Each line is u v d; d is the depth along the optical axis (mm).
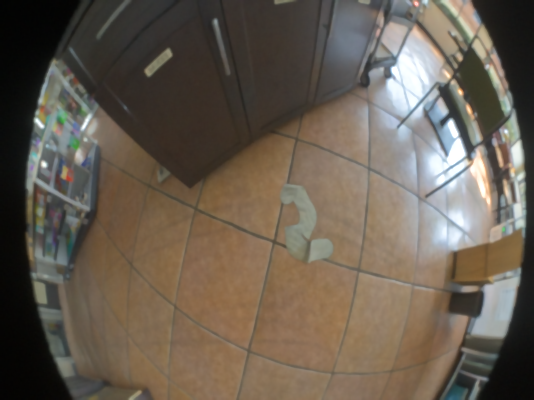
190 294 667
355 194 742
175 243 718
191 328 631
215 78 370
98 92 139
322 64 525
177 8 163
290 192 747
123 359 538
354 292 652
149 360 571
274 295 664
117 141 909
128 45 146
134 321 619
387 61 730
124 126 260
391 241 687
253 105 536
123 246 717
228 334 629
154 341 603
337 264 682
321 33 396
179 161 518
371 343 588
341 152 789
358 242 695
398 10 394
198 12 200
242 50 343
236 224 730
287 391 560
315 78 578
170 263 698
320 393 548
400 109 863
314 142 803
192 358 596
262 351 611
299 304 652
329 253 689
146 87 248
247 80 435
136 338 595
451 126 867
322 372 577
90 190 702
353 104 857
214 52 304
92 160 756
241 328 635
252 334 631
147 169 816
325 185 755
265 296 664
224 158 678
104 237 732
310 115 839
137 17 113
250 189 761
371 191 743
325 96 718
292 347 612
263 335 627
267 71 450
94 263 686
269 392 561
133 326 611
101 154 912
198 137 499
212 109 449
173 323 635
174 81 296
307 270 681
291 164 783
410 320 586
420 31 1471
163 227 737
